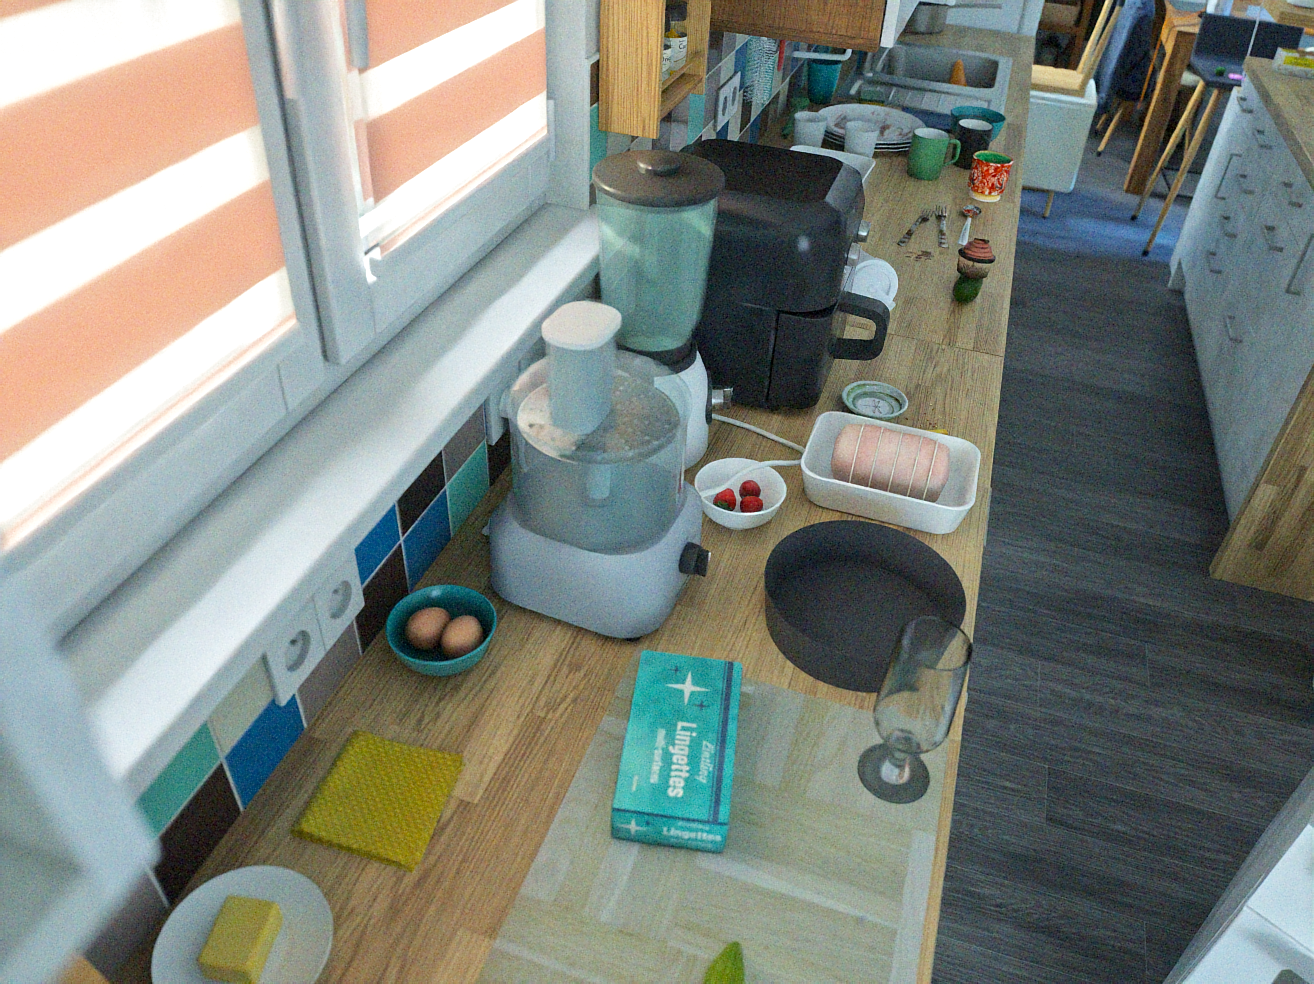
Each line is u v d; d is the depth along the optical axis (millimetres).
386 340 1062
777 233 1276
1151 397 3261
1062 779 2046
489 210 1174
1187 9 4642
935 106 2686
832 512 1275
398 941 807
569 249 1273
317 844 872
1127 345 3534
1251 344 2738
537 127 1197
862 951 818
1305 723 2188
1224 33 3922
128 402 669
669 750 907
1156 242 4290
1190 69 4881
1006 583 2513
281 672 886
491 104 1070
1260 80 3146
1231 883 1642
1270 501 2390
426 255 1057
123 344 652
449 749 960
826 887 863
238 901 784
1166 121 4510
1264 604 2493
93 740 226
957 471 1336
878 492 1225
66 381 614
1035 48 6914
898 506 1230
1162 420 3153
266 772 916
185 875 827
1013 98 2778
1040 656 2319
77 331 613
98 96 585
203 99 668
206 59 661
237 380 767
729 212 1286
